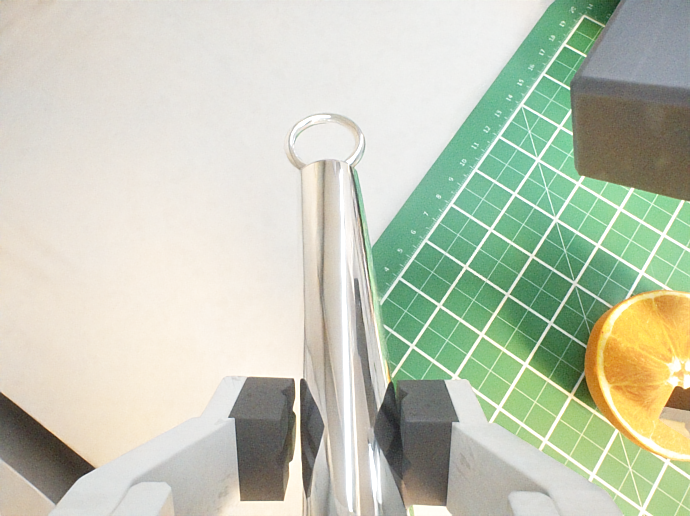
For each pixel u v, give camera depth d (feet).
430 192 0.803
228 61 0.896
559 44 0.877
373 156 0.836
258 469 0.263
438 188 0.805
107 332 0.762
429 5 0.921
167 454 0.219
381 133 0.848
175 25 0.921
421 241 0.780
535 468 0.209
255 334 0.756
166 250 0.797
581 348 0.728
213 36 0.912
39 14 0.935
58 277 0.788
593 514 0.182
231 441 0.254
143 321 0.765
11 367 0.750
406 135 0.846
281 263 0.787
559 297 0.750
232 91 0.878
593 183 0.801
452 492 0.257
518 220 0.786
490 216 0.789
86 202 0.824
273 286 0.776
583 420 0.700
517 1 0.919
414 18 0.914
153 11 0.931
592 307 0.745
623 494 0.672
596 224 0.782
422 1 0.924
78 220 0.815
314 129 0.853
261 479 0.265
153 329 0.761
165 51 0.905
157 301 0.774
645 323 0.633
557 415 0.703
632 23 0.203
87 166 0.843
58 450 0.842
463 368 0.724
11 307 0.776
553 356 0.726
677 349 0.624
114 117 0.868
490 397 0.712
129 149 0.850
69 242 0.805
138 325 0.764
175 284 0.781
